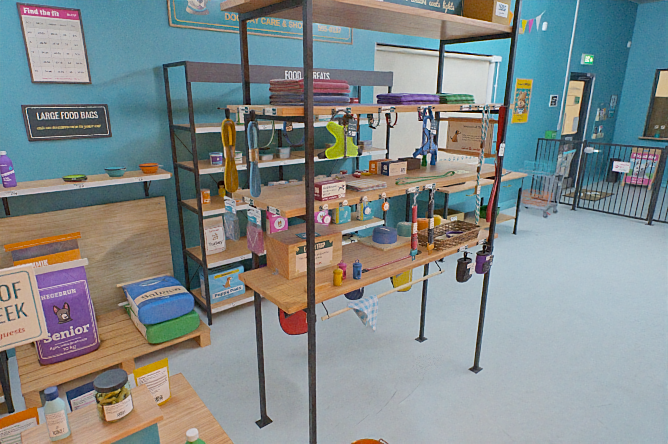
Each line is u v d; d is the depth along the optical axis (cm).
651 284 397.9
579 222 592.6
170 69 308.3
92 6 270.4
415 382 260.7
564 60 675.3
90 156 288.7
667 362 281.3
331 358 284.2
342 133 152.3
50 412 110.9
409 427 225.3
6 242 267.0
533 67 621.4
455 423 228.2
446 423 228.2
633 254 473.3
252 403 242.4
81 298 256.2
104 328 295.0
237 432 221.6
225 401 244.0
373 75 368.6
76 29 267.2
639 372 271.0
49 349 251.9
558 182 667.1
